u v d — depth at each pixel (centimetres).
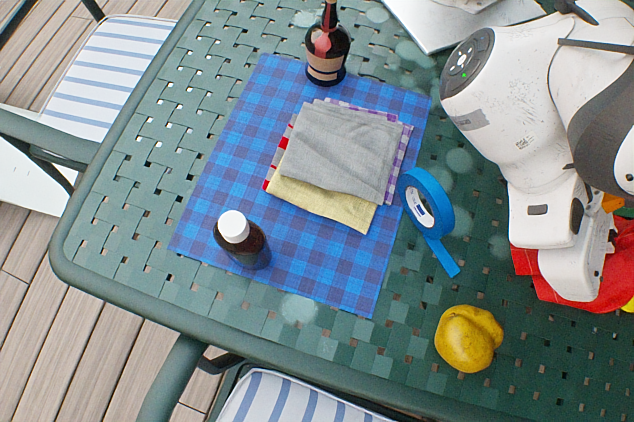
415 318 47.8
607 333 46.5
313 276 49.2
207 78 59.9
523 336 115.7
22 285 121.5
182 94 59.0
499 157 33.5
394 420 69.7
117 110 87.9
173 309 48.1
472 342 40.6
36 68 152.9
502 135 31.1
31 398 109.2
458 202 52.8
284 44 62.1
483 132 31.8
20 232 127.8
